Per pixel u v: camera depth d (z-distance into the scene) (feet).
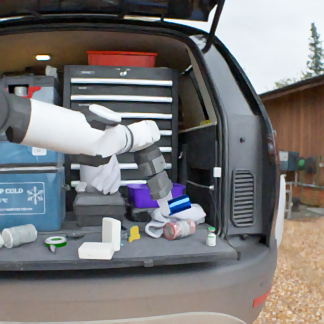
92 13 4.327
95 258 2.612
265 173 3.890
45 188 3.477
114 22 4.499
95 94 4.654
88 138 1.893
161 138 4.957
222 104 3.735
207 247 3.004
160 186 2.957
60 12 4.203
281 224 10.701
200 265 3.307
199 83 4.229
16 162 3.356
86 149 1.936
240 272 3.360
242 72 4.105
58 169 3.559
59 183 3.627
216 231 3.757
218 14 3.990
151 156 2.892
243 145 3.877
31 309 2.822
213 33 4.279
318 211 18.384
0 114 1.352
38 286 2.845
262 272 3.553
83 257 2.612
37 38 4.408
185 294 3.142
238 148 3.861
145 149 2.906
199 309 3.225
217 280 3.236
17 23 4.189
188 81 6.989
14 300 2.762
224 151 3.662
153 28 4.400
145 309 3.062
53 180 3.475
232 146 3.840
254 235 4.104
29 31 4.121
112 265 2.638
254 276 3.460
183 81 7.012
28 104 1.608
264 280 3.651
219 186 3.740
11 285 2.793
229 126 3.835
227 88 4.073
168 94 4.878
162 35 4.506
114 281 3.001
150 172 2.930
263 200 3.954
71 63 6.124
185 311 3.179
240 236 3.990
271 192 3.722
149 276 3.088
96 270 3.100
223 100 3.955
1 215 3.392
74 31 4.337
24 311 2.810
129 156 4.896
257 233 3.969
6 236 2.842
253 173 3.932
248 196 3.912
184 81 7.007
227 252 2.864
